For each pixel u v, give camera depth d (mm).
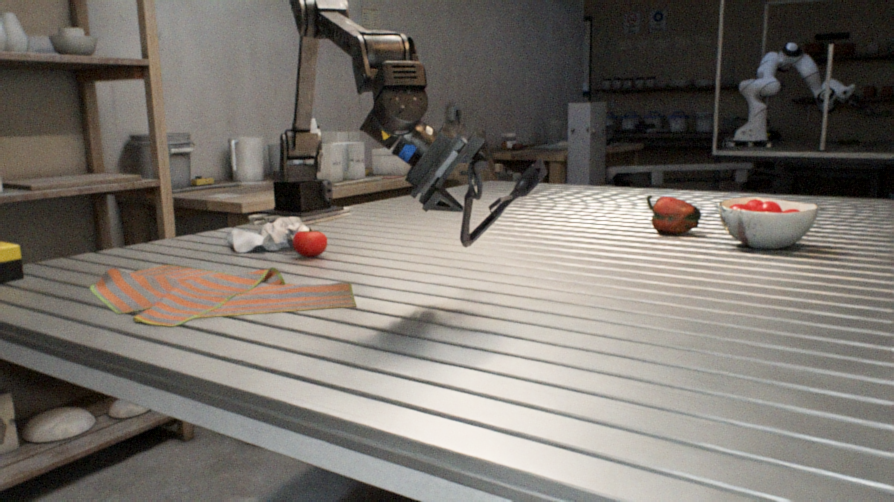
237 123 3139
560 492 502
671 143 6844
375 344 798
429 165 937
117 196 2682
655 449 545
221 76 3047
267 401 656
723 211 1278
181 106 2900
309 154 1620
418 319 893
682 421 592
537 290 1020
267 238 1326
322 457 638
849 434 565
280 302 973
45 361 878
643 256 1237
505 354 767
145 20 2281
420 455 567
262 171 3027
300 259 1257
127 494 2214
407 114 873
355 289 1042
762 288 1012
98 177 2307
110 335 845
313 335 842
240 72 3127
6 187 2183
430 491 575
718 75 4257
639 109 7535
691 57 7164
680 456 534
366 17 3763
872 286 1013
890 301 936
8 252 1118
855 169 6084
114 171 2689
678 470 513
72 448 2257
